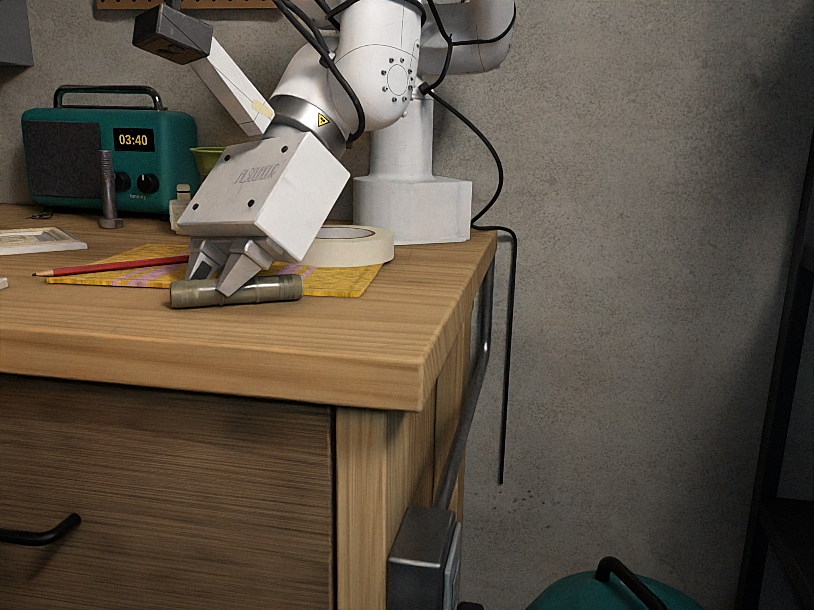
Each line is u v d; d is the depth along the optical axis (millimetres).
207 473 525
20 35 1084
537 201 1014
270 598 542
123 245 812
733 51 917
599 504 1113
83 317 514
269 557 533
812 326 982
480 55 809
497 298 1062
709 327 1010
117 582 568
